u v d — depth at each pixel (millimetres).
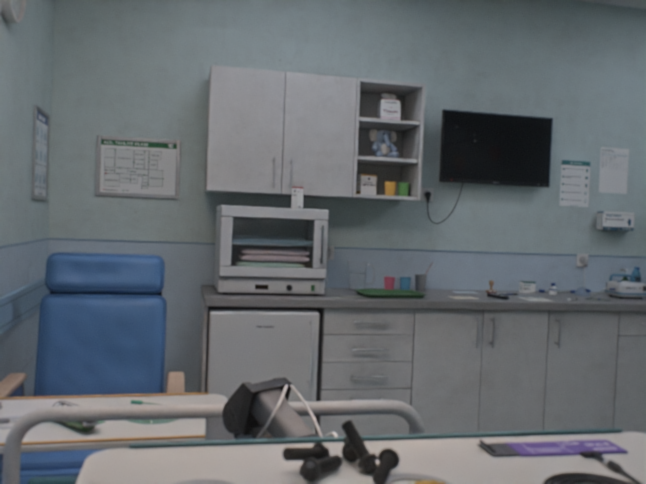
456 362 3619
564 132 4346
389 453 814
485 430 3671
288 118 3626
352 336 3490
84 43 3703
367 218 4086
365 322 3456
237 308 3395
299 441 907
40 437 1565
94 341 2863
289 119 3628
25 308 3106
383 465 781
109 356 2870
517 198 4293
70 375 2820
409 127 3919
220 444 885
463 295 3894
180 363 3880
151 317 2929
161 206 3824
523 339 3699
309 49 3971
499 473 827
